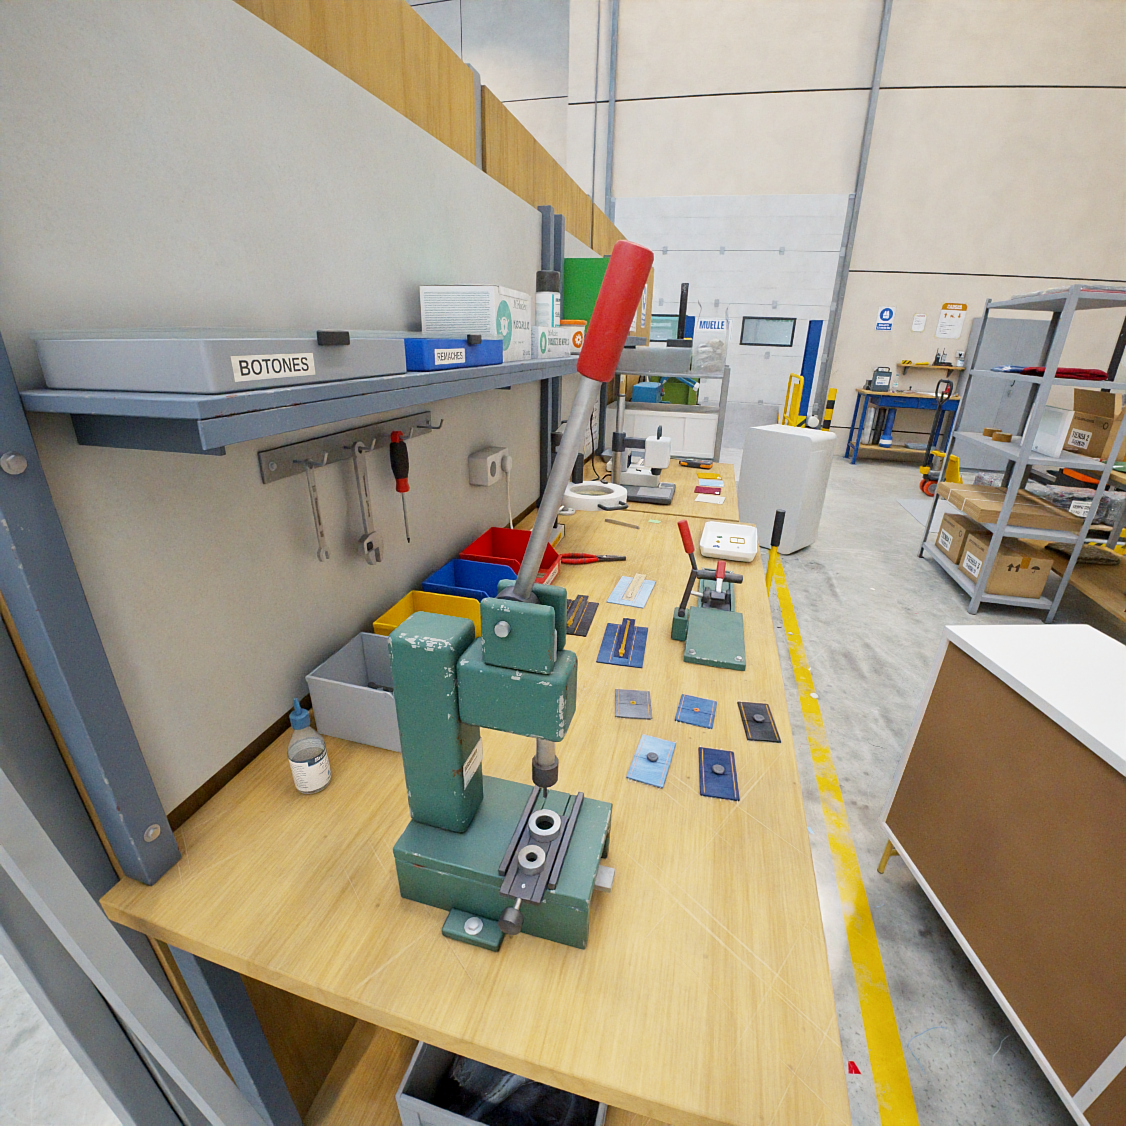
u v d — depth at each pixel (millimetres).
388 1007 460
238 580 657
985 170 6130
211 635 627
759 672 964
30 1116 987
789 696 2397
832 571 3745
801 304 7078
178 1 481
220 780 706
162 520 550
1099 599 2844
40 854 439
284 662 751
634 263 327
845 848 1662
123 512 509
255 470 661
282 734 782
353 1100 912
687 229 7093
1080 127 5745
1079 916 949
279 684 746
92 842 554
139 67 460
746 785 714
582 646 1033
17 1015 1150
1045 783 1036
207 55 520
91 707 475
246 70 565
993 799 1163
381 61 829
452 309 912
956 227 6412
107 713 490
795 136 6495
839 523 4773
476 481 1272
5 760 469
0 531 399
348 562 867
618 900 561
